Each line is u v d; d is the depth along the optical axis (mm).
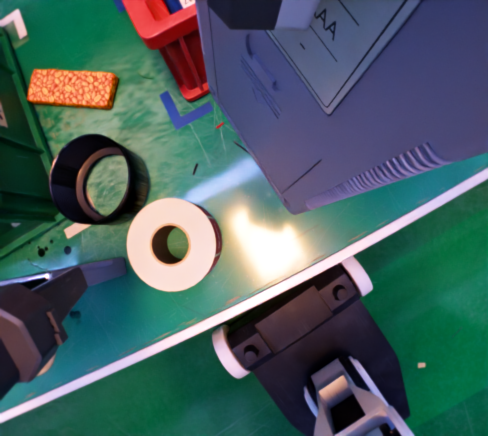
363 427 509
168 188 306
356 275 873
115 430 1088
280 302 901
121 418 1089
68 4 325
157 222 259
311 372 895
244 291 297
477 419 1013
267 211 299
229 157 304
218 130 306
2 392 123
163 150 308
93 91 300
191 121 307
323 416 580
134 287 303
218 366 1080
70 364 303
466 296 1041
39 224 295
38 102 309
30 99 306
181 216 258
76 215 275
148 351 298
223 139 305
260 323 890
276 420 1058
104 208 309
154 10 309
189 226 257
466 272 1046
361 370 749
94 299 305
